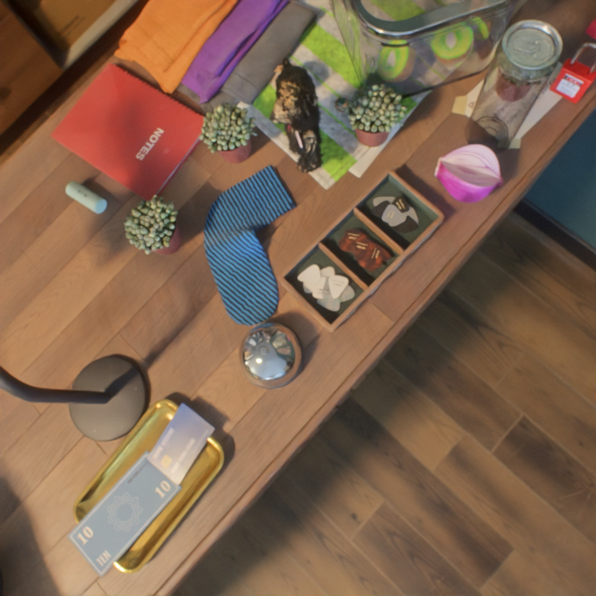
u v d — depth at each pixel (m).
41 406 0.638
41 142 0.736
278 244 0.649
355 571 1.400
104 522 0.579
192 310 0.643
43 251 0.691
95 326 0.655
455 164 0.601
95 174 0.710
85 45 1.822
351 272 0.606
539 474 1.399
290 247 0.646
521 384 1.462
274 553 1.438
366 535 1.419
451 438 1.451
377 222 0.634
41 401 0.484
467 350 1.505
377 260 0.615
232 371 0.617
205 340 0.631
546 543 1.355
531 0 0.688
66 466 0.615
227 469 0.590
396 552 1.398
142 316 0.650
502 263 1.553
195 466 0.593
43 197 0.712
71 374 0.643
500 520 1.384
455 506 1.407
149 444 0.606
